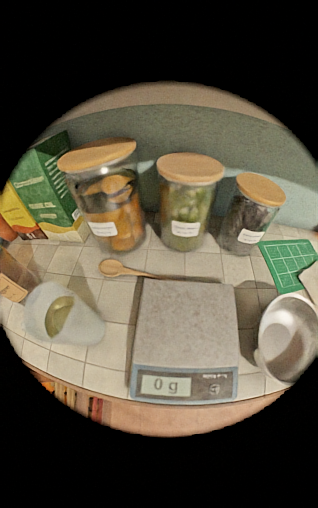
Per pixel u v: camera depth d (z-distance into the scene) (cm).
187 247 38.8
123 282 36.1
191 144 31.0
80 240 41.8
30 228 39.0
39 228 39.6
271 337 27.8
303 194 36.0
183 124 27.0
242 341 28.3
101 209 26.6
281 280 35.7
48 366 23.8
